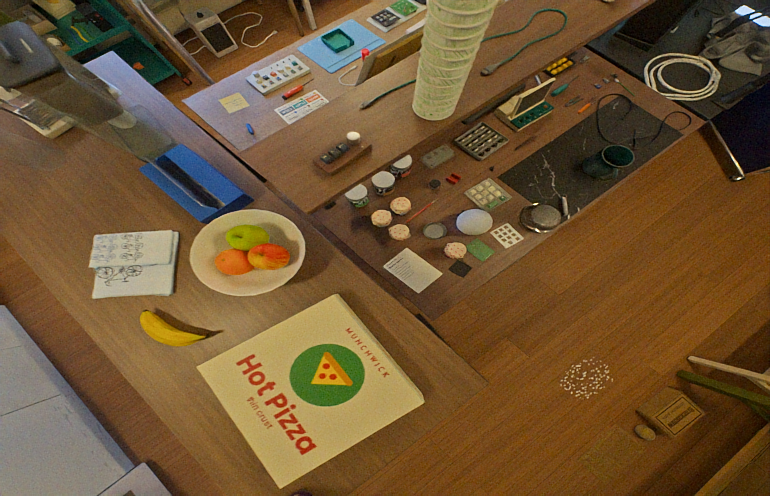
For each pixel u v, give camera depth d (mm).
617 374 1385
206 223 585
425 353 554
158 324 541
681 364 1396
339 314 531
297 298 579
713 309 1459
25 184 638
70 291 582
